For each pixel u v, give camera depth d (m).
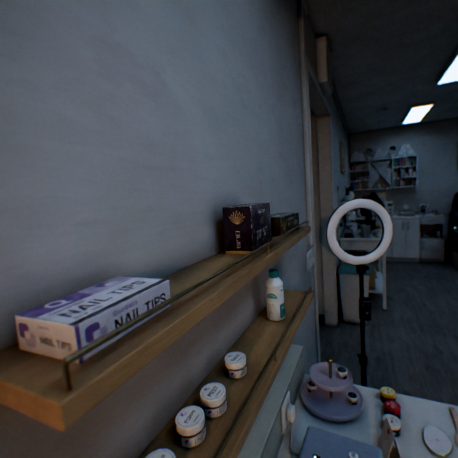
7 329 0.278
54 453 0.316
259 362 0.649
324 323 3.114
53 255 0.320
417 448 0.798
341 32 2.087
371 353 2.524
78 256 0.347
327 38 2.156
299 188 1.505
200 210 0.605
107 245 0.387
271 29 1.102
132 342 0.267
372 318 3.191
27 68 0.299
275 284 0.839
